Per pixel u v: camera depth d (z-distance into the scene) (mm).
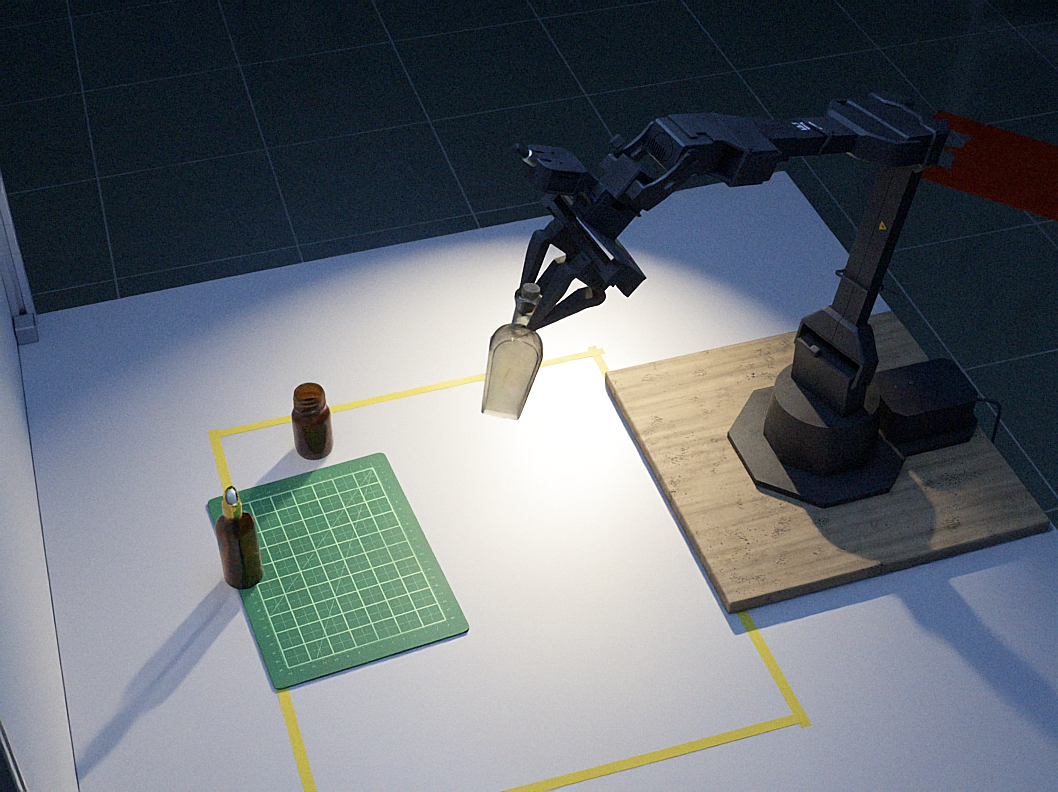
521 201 3733
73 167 3851
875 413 1902
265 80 4133
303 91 4092
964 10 4390
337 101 4055
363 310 2197
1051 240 3619
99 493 1944
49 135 3956
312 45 4261
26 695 1354
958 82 4113
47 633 1680
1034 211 3696
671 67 4167
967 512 1888
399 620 1794
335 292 2226
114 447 2003
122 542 1885
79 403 2063
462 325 2173
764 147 1529
